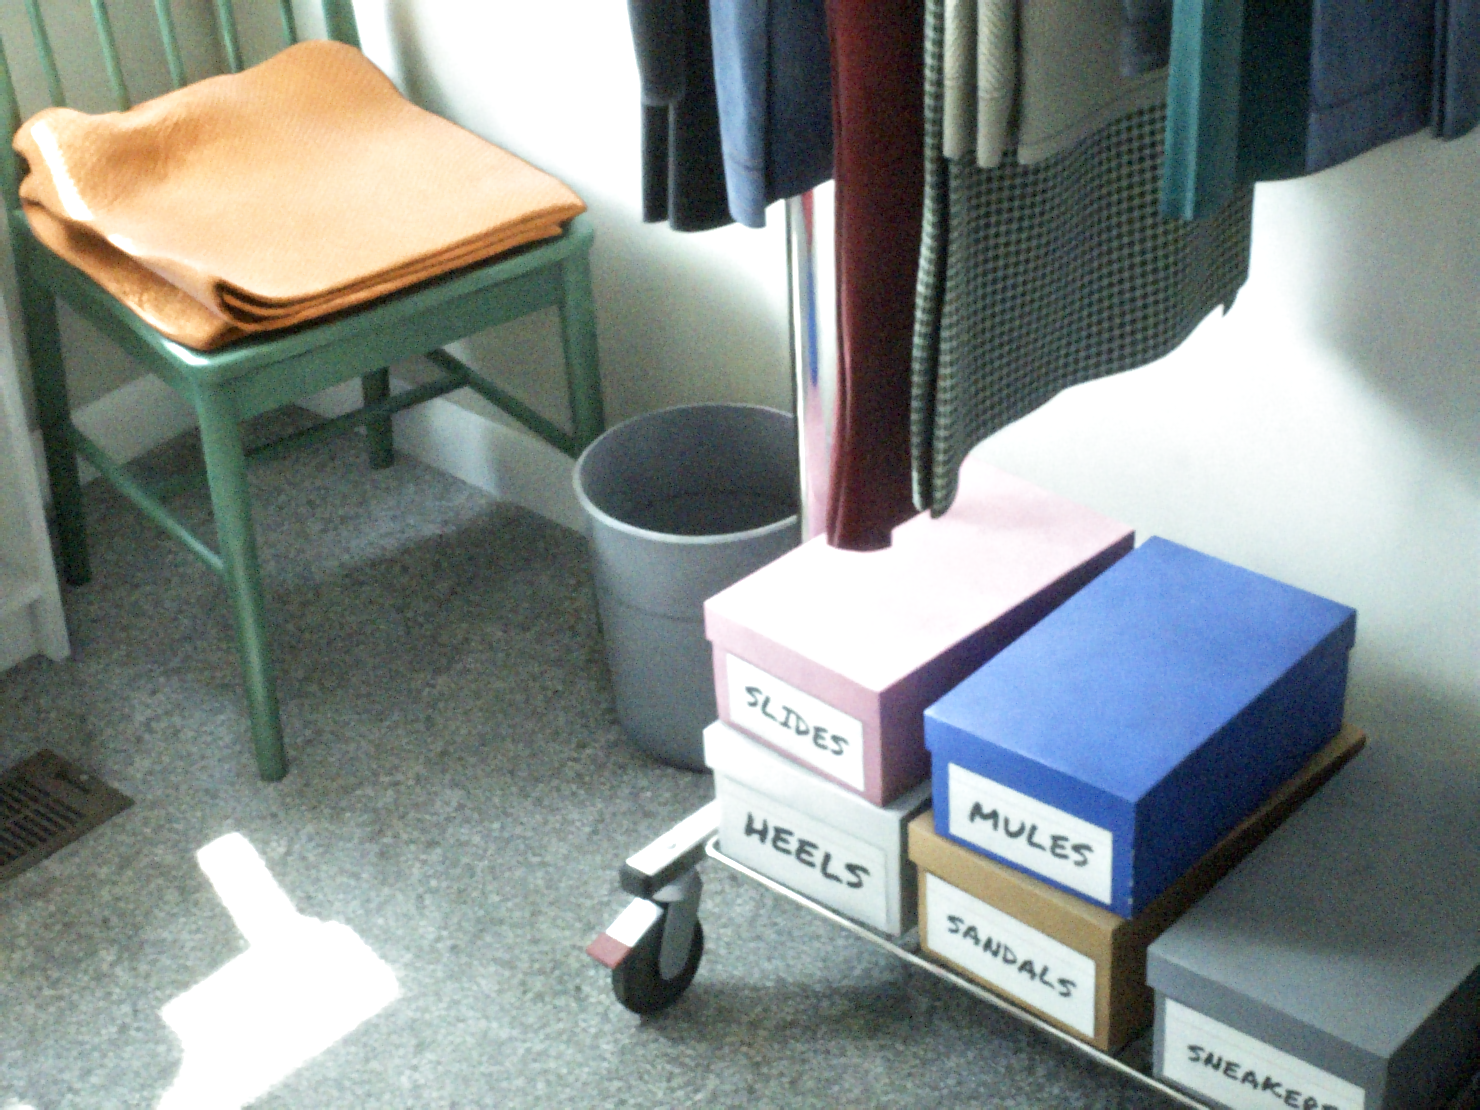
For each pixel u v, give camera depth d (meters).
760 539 2.811
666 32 2.162
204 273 2.734
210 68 3.437
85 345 3.434
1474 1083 2.564
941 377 2.149
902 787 2.460
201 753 3.036
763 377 3.057
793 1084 2.599
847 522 2.246
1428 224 2.442
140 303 2.826
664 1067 2.624
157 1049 2.672
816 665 2.427
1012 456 2.869
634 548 2.829
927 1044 2.633
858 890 2.516
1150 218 2.306
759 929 2.772
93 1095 2.626
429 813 2.938
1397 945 2.285
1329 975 2.261
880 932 2.761
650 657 2.901
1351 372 2.558
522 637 3.182
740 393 3.091
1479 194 2.398
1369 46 1.920
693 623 2.857
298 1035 2.679
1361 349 2.540
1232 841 2.405
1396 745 2.492
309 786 2.982
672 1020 2.674
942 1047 2.629
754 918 2.785
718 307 3.058
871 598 2.494
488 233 2.881
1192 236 2.341
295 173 3.009
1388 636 2.654
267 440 3.544
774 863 2.572
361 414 3.165
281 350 2.779
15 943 2.802
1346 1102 2.234
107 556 3.349
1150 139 2.273
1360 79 1.927
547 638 3.178
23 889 2.867
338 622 3.220
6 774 3.014
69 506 3.241
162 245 2.863
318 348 2.804
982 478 2.642
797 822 2.528
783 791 2.518
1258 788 2.419
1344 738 2.503
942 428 2.163
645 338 3.154
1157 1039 2.340
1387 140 1.966
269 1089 2.623
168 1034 2.688
